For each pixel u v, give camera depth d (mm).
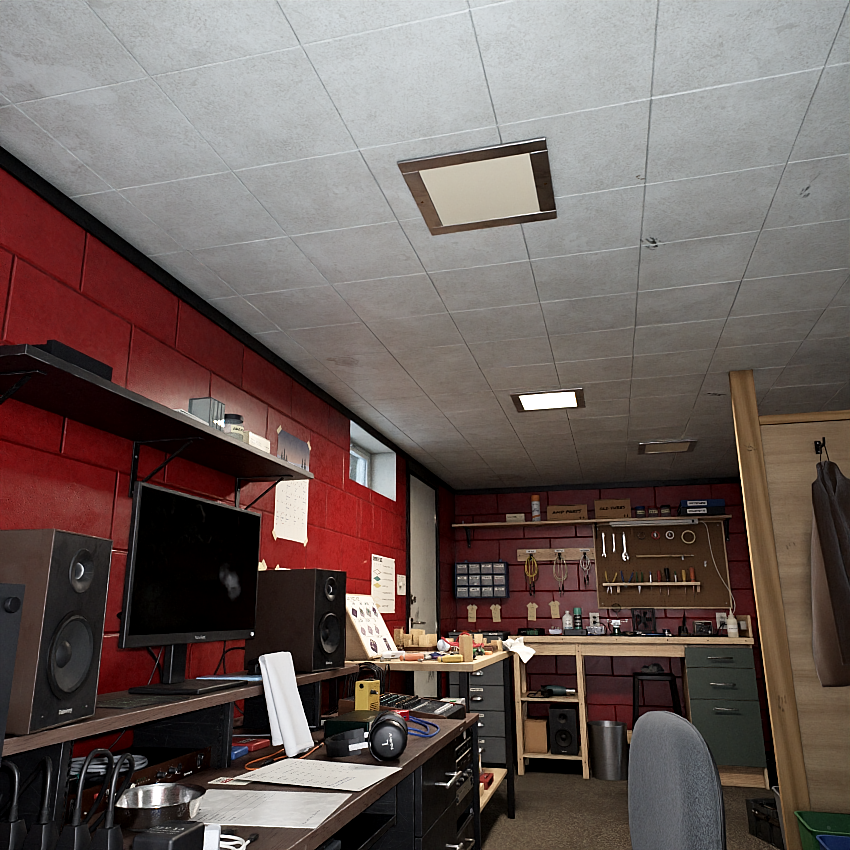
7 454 1536
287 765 1568
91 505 1771
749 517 2891
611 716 5273
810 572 2797
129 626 1428
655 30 1267
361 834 1478
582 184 1712
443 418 3766
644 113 1473
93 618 1196
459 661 2984
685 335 2651
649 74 1368
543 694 5016
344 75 1364
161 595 1534
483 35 1273
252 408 2615
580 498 5700
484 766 5042
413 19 1238
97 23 1247
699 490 5490
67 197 1756
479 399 3431
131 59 1326
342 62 1333
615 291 2283
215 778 1471
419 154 1597
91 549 1194
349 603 3283
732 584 5278
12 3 1209
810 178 1700
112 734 1793
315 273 2151
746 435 2968
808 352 2833
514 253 2038
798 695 2710
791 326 2576
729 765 4594
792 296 2330
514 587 5665
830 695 2685
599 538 5565
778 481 2902
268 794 1333
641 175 1680
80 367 1427
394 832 1807
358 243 1978
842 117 1494
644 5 1214
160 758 1459
